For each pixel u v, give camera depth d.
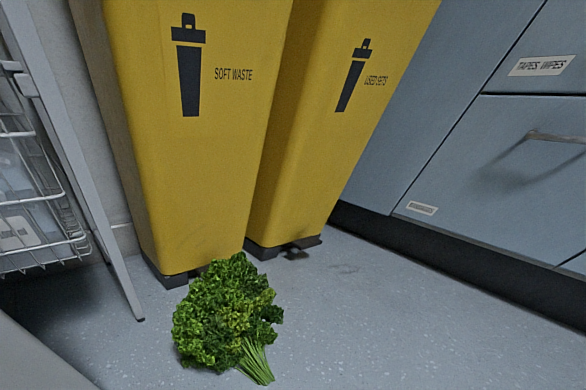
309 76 0.360
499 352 0.451
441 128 0.509
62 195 0.263
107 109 0.350
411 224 0.670
